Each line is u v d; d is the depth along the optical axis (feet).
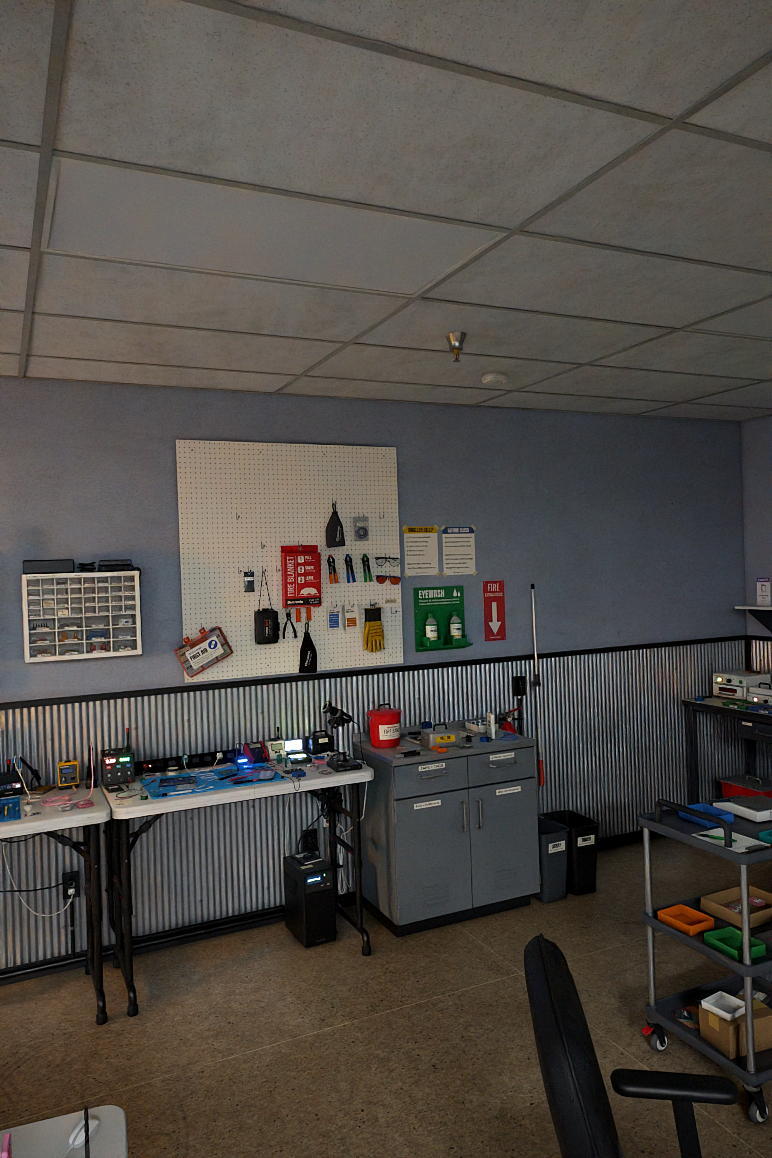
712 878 15.635
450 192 6.895
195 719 13.737
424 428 15.670
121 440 13.318
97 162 6.184
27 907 12.641
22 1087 9.980
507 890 14.204
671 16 4.784
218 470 13.919
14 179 6.447
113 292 9.057
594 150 6.284
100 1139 5.984
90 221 7.218
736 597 19.120
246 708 14.117
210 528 13.856
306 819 14.551
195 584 13.745
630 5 4.676
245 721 14.102
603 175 6.696
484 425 16.239
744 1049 9.267
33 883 12.673
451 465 15.917
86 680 13.074
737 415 18.400
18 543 12.668
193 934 13.579
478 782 13.969
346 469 14.913
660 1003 10.328
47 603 12.336
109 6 4.539
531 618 16.692
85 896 12.990
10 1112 9.530
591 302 9.963
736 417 18.664
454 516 15.940
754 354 12.845
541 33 4.887
